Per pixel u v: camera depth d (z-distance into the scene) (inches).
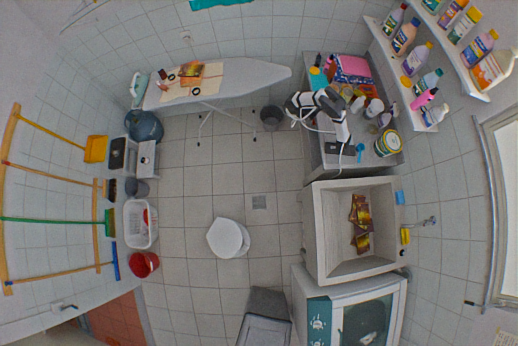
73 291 31.29
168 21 34.86
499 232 14.69
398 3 27.50
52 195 31.56
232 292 69.53
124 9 26.34
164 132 82.28
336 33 43.55
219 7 34.12
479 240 18.21
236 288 69.95
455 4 11.19
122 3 24.45
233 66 49.22
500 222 14.77
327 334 32.93
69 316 25.57
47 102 27.50
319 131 42.78
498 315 8.96
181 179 78.15
